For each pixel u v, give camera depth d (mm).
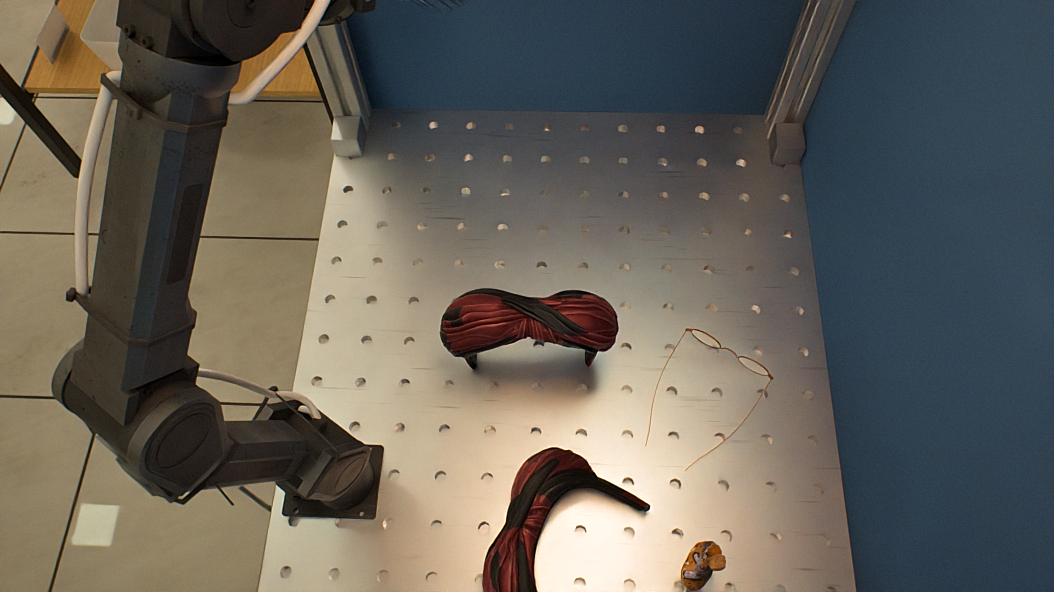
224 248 1907
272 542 875
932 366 680
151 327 456
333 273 1019
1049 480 514
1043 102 530
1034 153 539
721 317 980
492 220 1048
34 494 1660
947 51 666
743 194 1059
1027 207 546
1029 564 533
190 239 444
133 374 470
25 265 1900
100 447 1701
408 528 878
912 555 708
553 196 1062
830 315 940
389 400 943
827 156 964
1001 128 581
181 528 1623
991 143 594
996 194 585
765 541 863
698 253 1019
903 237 744
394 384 952
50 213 1962
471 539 872
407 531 877
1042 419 523
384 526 890
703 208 1048
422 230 1043
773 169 1072
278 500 895
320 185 1979
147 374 476
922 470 693
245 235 1921
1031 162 542
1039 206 532
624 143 1096
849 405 872
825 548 859
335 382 954
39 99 2120
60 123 2084
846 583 843
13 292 1869
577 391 955
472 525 878
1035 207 537
